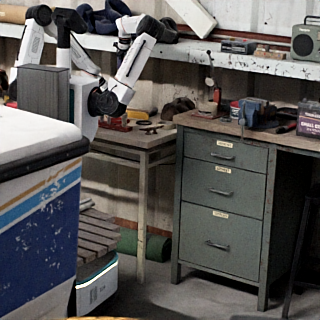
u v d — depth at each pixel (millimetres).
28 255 2186
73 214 2334
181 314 3955
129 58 3595
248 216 3932
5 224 2068
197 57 4092
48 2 5000
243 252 3992
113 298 3938
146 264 4518
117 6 4539
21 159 2057
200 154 4012
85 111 3614
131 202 4970
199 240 4127
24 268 2184
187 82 4564
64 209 2288
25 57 3807
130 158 4904
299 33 3836
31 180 2121
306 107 3669
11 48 5259
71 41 3973
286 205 3987
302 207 4165
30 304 2247
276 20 4167
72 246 2367
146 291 4189
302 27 3822
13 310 2184
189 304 4062
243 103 3709
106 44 4398
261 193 3863
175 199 4156
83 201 3057
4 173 1986
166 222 4851
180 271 4279
